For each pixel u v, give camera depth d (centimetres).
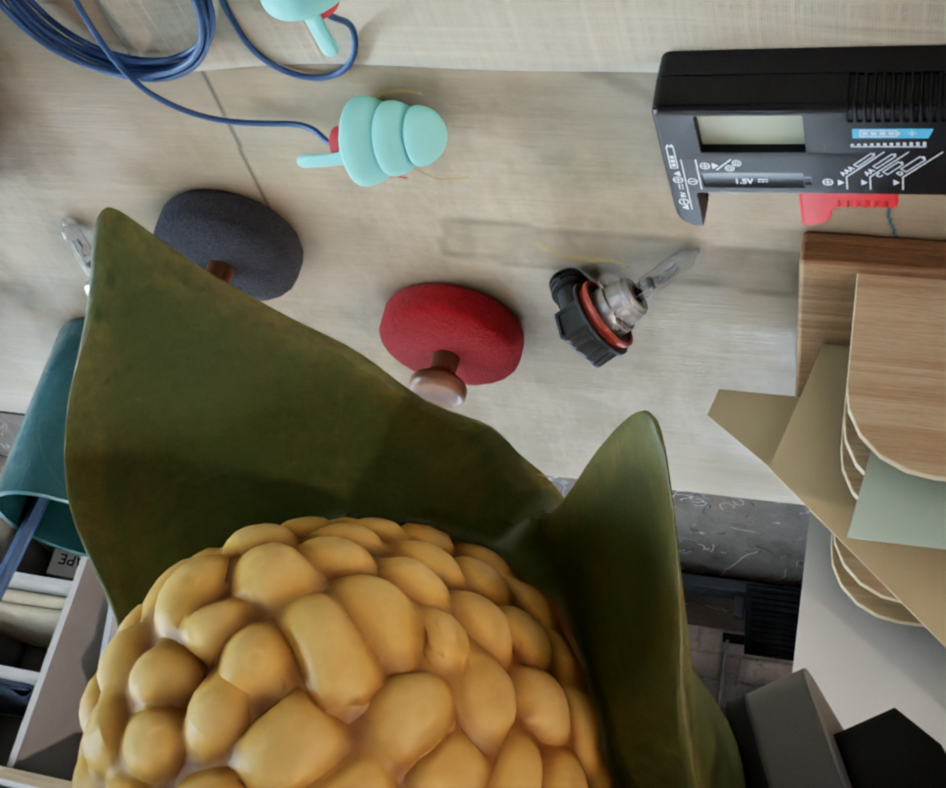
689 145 41.0
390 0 41.9
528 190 49.0
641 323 55.1
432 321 55.4
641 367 58.1
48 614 327.6
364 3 42.3
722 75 39.9
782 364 55.4
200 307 9.2
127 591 10.1
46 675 311.9
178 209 53.3
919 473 42.4
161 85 48.4
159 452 9.6
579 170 47.3
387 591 7.9
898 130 38.3
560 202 49.2
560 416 63.7
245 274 55.2
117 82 48.8
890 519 44.1
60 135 52.6
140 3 44.6
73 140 52.7
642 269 51.7
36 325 67.9
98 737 7.9
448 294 55.3
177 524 10.0
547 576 9.5
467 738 7.7
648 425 7.8
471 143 47.4
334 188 51.6
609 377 59.5
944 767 9.3
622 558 8.5
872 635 55.1
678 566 7.7
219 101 48.5
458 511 9.8
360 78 45.6
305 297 59.4
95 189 55.5
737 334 54.2
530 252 52.4
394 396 9.3
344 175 50.7
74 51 46.3
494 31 42.1
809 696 9.9
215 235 53.1
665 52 41.2
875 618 55.2
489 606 8.4
